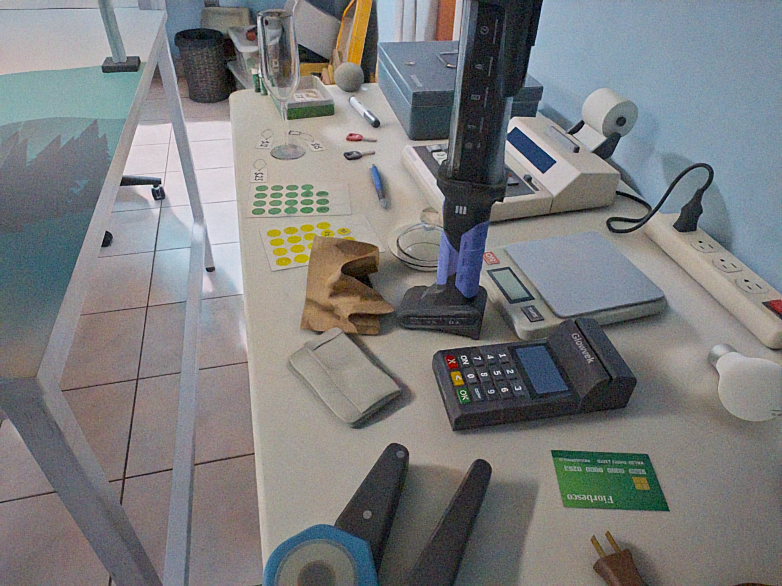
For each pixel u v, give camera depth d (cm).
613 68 93.4
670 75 81.2
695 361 57.4
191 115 293.2
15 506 120.0
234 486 125.5
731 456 48.4
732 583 39.9
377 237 73.4
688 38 77.0
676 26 78.8
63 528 116.6
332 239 66.7
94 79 97.2
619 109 80.6
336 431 49.0
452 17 206.5
